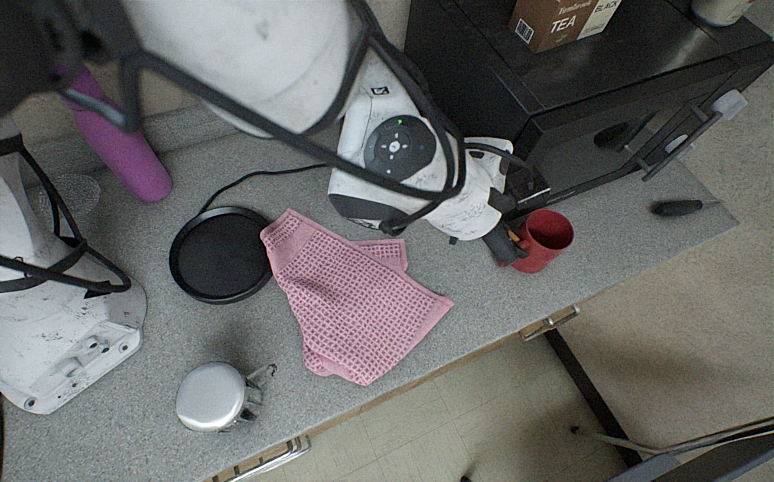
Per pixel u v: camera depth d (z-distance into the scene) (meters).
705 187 0.831
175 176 0.752
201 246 0.671
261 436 0.559
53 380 0.543
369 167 0.366
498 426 1.420
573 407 1.468
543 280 0.703
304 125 0.244
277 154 0.793
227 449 0.548
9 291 0.414
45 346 0.506
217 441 0.552
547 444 1.404
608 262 0.730
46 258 0.440
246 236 0.685
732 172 0.783
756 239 0.785
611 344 1.262
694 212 0.798
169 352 0.603
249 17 0.168
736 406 0.943
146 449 0.542
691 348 1.002
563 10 0.505
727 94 0.640
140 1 0.151
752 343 0.860
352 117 0.447
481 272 0.702
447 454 1.367
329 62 0.216
